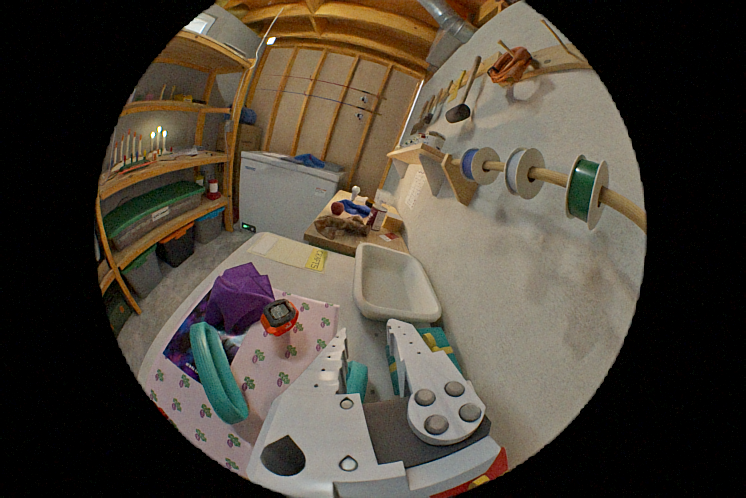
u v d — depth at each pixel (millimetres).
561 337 94
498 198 289
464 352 248
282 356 193
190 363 98
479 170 234
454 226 428
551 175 107
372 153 1795
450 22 360
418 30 683
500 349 180
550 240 159
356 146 1751
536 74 142
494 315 223
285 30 797
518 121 235
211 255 989
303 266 400
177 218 655
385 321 325
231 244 1206
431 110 704
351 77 1359
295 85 1356
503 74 193
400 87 1431
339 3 508
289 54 1132
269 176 1199
